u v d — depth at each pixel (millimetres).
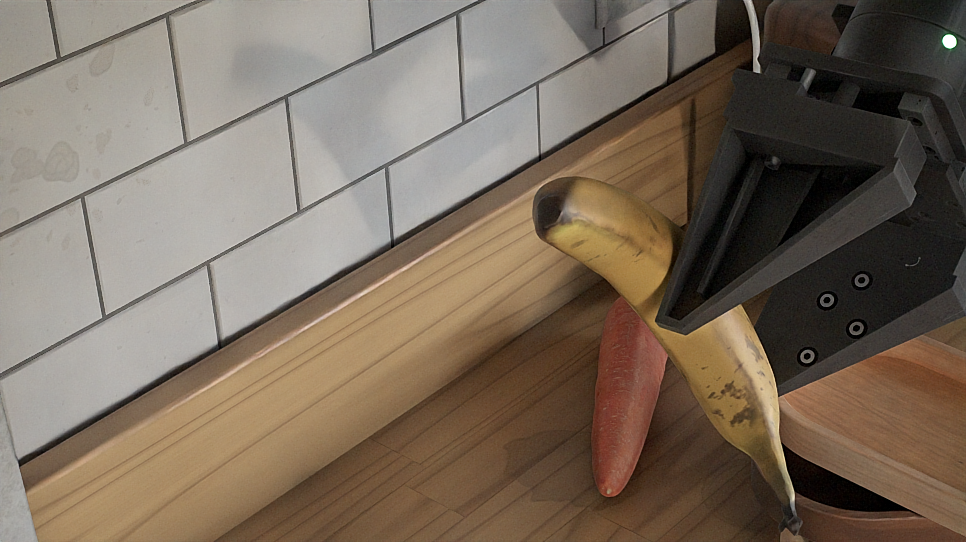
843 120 624
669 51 1144
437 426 996
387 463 970
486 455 972
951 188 649
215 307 909
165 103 839
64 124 799
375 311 961
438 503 939
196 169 868
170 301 882
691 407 1001
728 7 1179
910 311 682
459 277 1008
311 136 921
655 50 1130
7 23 760
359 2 915
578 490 943
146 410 865
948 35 659
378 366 978
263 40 873
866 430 902
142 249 858
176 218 868
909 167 623
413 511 935
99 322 853
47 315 826
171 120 845
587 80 1086
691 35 1156
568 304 1096
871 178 611
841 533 859
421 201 1005
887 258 695
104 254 841
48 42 779
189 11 832
